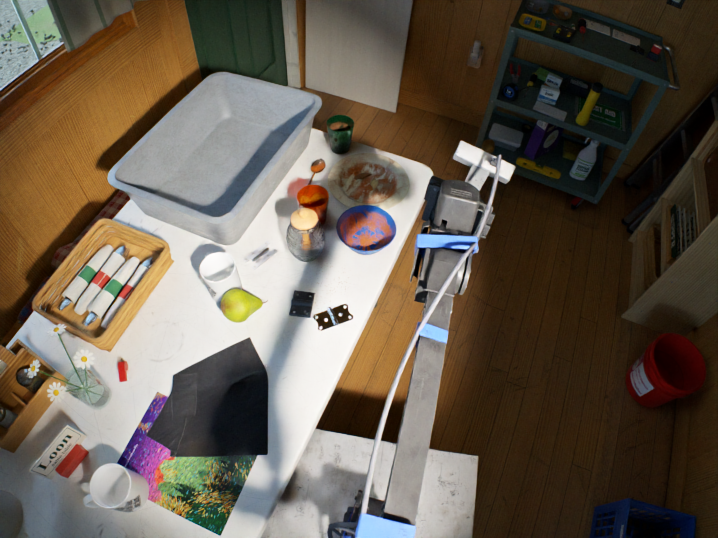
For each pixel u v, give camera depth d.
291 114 1.350
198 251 1.146
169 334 1.013
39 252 1.384
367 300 1.085
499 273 2.040
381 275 1.126
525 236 2.168
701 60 1.767
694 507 1.312
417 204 1.263
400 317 1.896
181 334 1.014
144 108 1.618
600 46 1.682
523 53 2.167
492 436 1.626
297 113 1.340
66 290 1.018
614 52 1.665
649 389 1.604
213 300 1.068
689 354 1.618
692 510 1.315
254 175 1.298
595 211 2.288
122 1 1.216
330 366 0.988
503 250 2.114
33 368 0.759
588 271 2.066
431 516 0.894
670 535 1.314
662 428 1.642
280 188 1.278
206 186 1.269
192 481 0.837
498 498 1.500
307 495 0.910
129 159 1.126
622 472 1.547
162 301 1.060
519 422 1.658
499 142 2.334
